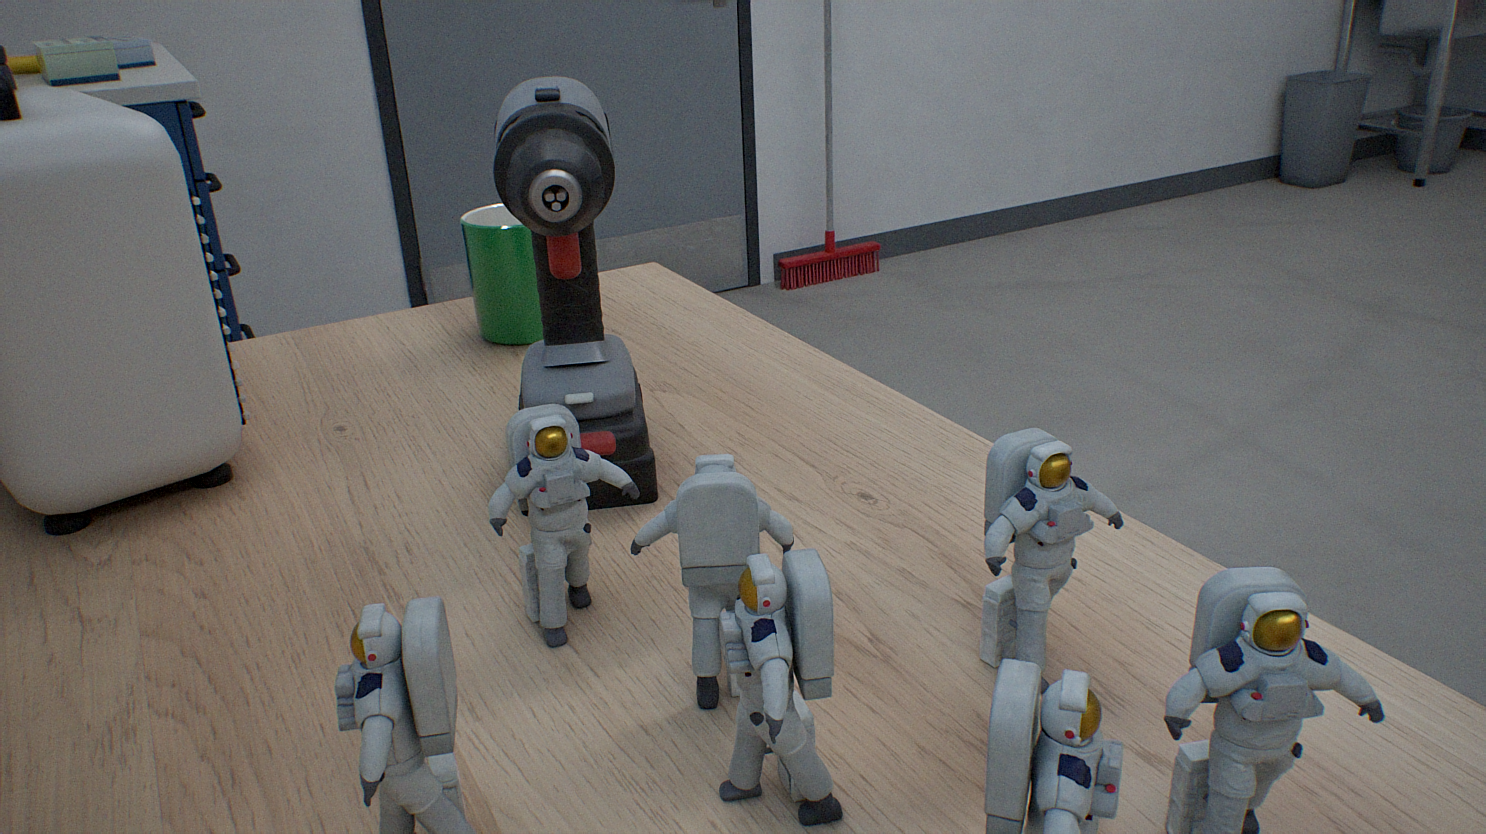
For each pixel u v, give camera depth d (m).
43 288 0.588
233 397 0.677
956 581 0.560
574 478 0.506
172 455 0.654
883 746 0.453
